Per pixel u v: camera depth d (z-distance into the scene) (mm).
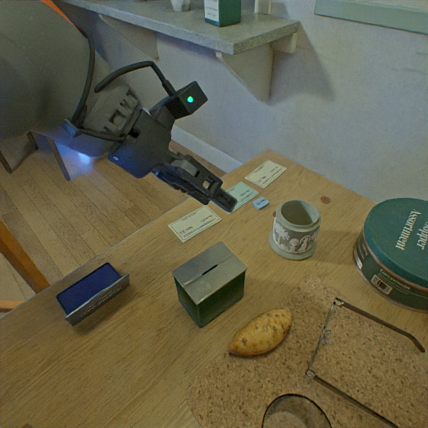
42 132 318
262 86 1325
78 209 1730
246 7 1290
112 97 313
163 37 1749
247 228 659
